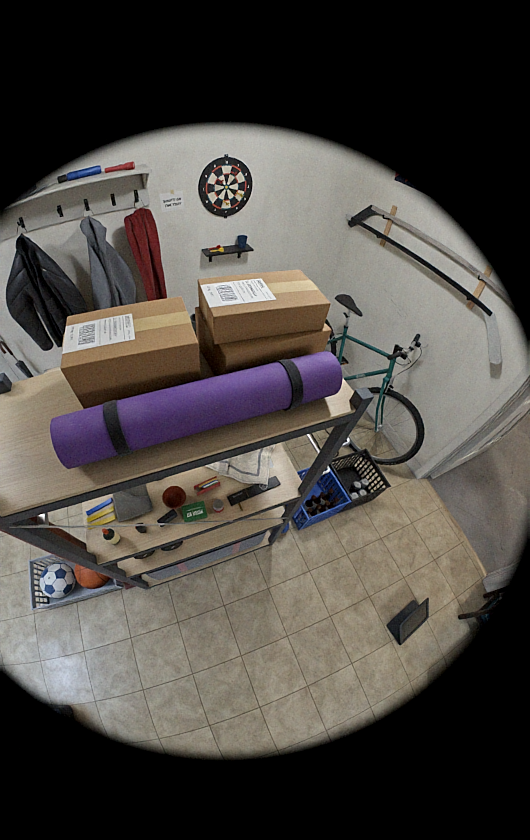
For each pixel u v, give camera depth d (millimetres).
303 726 1314
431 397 1882
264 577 1794
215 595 1731
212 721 1341
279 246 2055
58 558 1826
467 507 2051
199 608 1687
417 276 1682
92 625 1608
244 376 571
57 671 1442
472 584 1719
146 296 2046
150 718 1337
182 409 534
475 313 1394
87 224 1421
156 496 1120
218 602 1708
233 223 1812
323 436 2422
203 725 1327
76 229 1520
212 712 1369
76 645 1537
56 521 1971
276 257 2125
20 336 1918
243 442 613
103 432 505
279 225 1916
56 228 1469
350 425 727
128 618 1642
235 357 604
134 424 516
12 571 1757
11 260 1500
